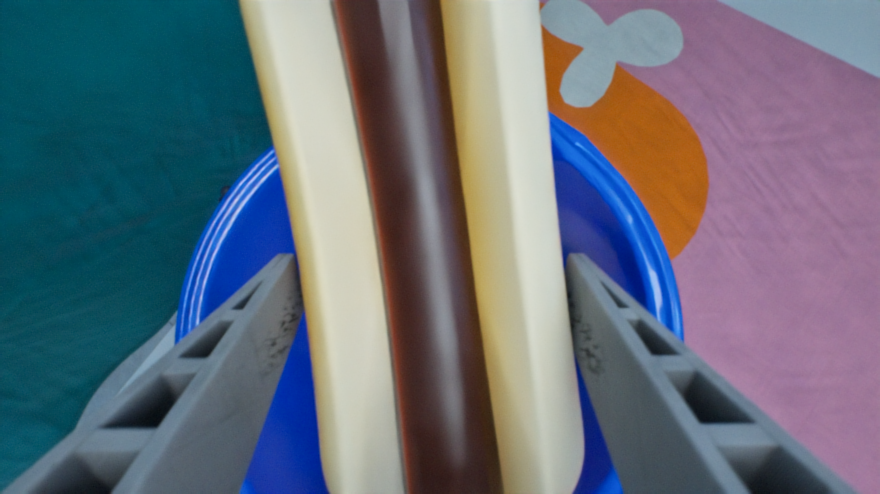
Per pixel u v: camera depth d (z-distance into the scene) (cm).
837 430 41.3
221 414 6.3
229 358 6.5
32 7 25.2
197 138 40.6
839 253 44.7
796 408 42.0
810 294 44.1
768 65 50.0
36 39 26.4
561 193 25.8
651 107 50.4
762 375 43.0
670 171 48.5
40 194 31.4
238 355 6.8
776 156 47.6
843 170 46.5
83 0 26.7
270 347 8.2
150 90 33.9
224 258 23.9
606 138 50.1
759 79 49.7
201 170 43.8
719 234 46.4
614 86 51.4
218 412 6.2
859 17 50.2
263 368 7.8
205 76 36.4
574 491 20.4
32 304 35.0
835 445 41.0
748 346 43.7
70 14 26.7
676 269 46.1
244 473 7.1
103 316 42.1
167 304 49.1
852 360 42.4
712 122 49.2
